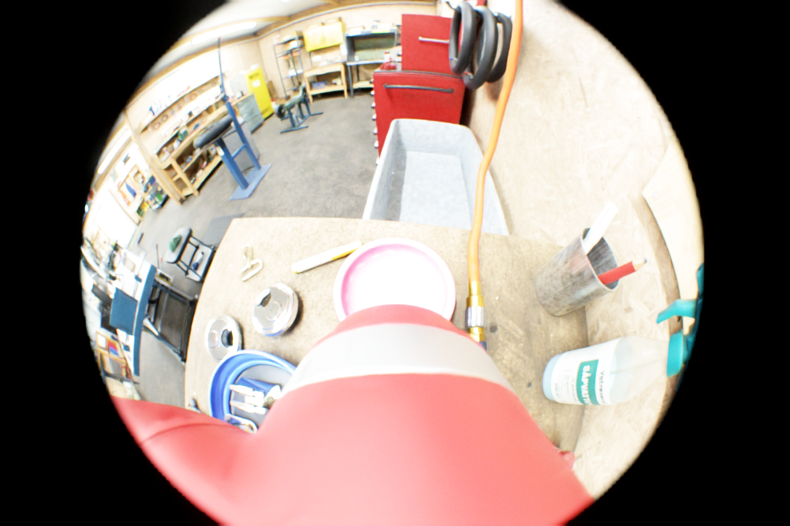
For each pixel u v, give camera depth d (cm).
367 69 280.5
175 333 92.9
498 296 21.5
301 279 23.0
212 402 12.2
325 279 23.0
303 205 149.4
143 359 65.9
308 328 20.2
